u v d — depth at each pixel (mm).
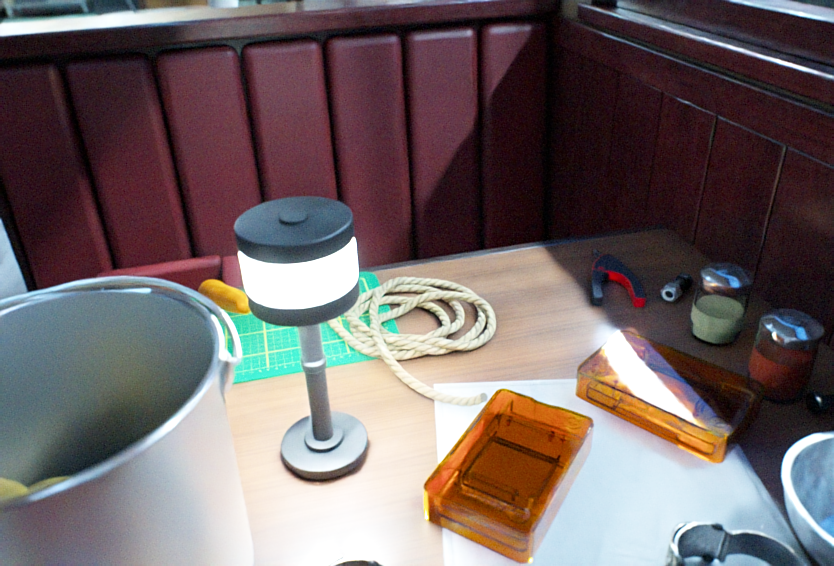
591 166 1350
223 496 487
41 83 1238
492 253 1069
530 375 800
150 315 553
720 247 996
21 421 565
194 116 1322
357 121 1398
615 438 703
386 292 967
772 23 875
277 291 554
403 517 627
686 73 1000
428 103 1417
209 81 1302
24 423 567
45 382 567
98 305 554
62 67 1261
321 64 1345
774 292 900
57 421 586
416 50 1368
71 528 384
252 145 1386
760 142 883
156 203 1372
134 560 420
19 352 546
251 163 1388
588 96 1319
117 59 1256
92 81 1256
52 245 1358
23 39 1190
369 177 1452
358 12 1298
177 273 1302
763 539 552
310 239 538
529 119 1482
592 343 850
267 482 671
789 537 591
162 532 429
